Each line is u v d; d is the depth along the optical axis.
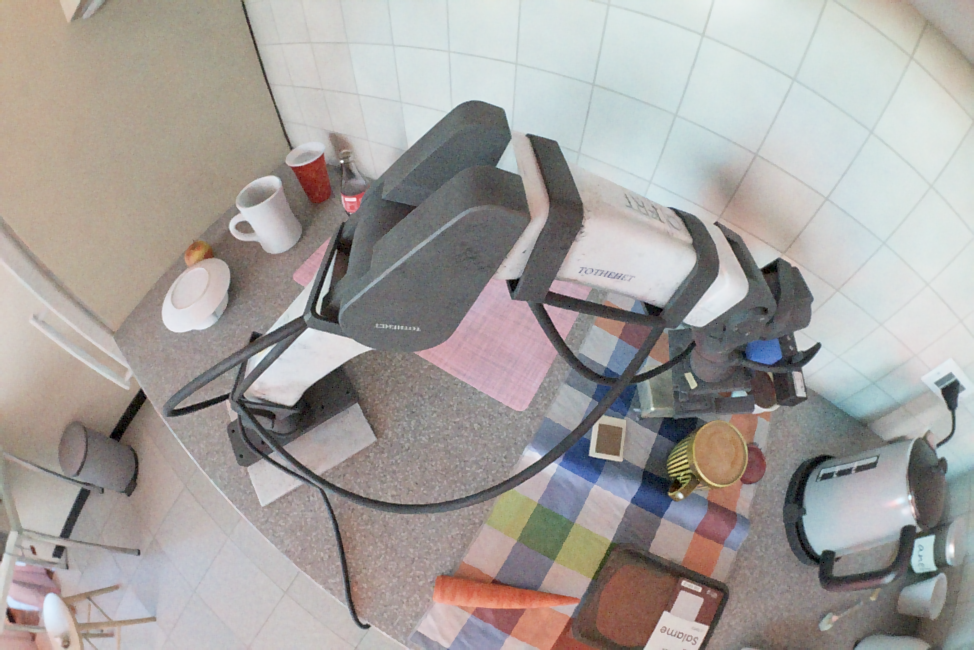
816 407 0.470
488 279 0.163
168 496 1.151
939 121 0.122
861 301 0.325
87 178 0.354
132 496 1.118
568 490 0.426
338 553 0.381
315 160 0.591
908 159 0.177
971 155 0.106
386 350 0.215
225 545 1.087
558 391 0.492
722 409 0.368
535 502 0.419
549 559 0.384
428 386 0.494
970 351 0.208
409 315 0.184
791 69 0.212
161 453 1.242
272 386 0.302
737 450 0.360
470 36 0.371
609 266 0.194
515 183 0.139
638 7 0.254
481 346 0.524
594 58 0.326
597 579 0.359
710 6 0.214
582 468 0.431
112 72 0.296
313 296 0.190
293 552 0.376
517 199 0.134
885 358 0.342
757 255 0.396
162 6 0.297
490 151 0.170
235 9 0.425
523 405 0.481
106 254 0.454
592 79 0.349
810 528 0.337
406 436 0.459
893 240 0.245
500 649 0.328
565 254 0.164
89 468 0.891
